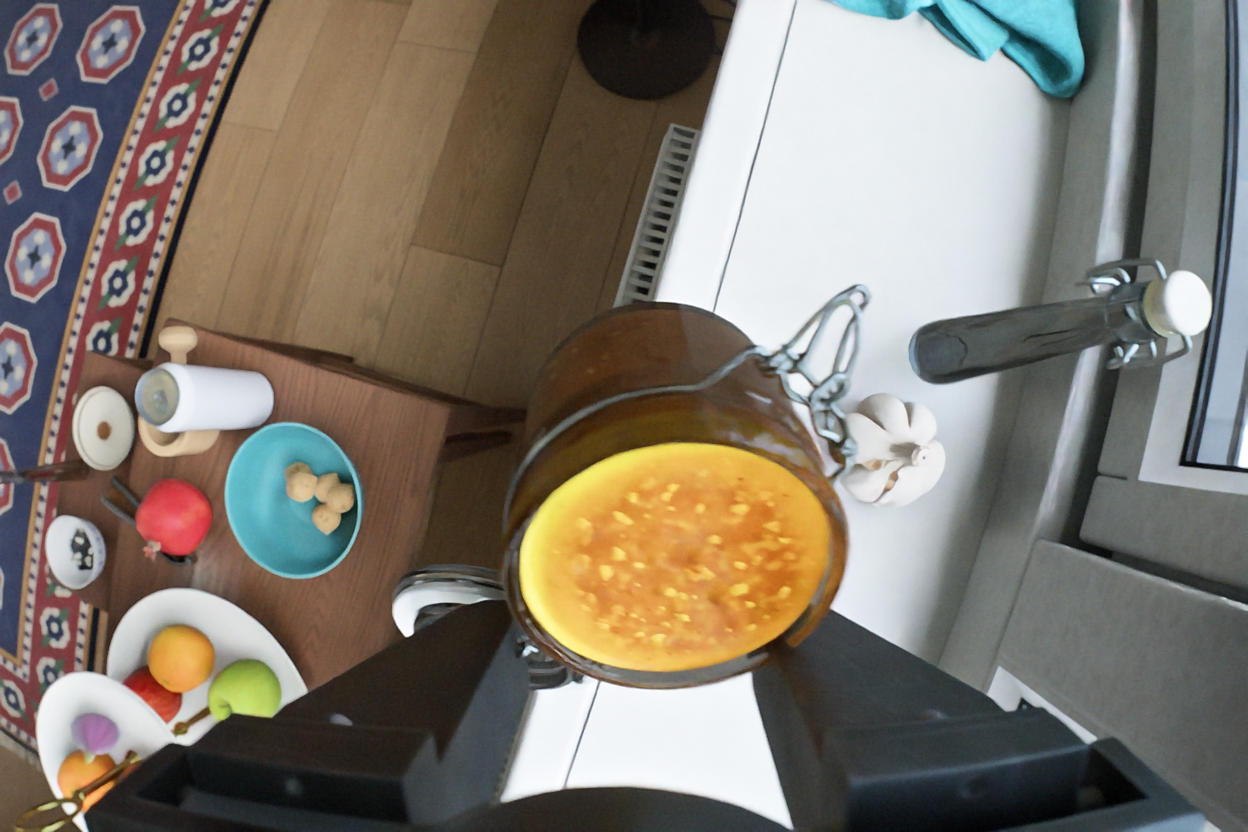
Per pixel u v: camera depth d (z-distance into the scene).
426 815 0.081
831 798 0.078
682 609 0.122
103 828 0.068
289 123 1.264
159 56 1.288
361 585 0.699
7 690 1.301
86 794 0.447
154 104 1.286
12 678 1.299
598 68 1.198
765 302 0.345
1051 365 0.306
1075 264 0.301
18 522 1.299
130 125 1.291
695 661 0.130
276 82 1.270
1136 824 0.058
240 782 0.077
